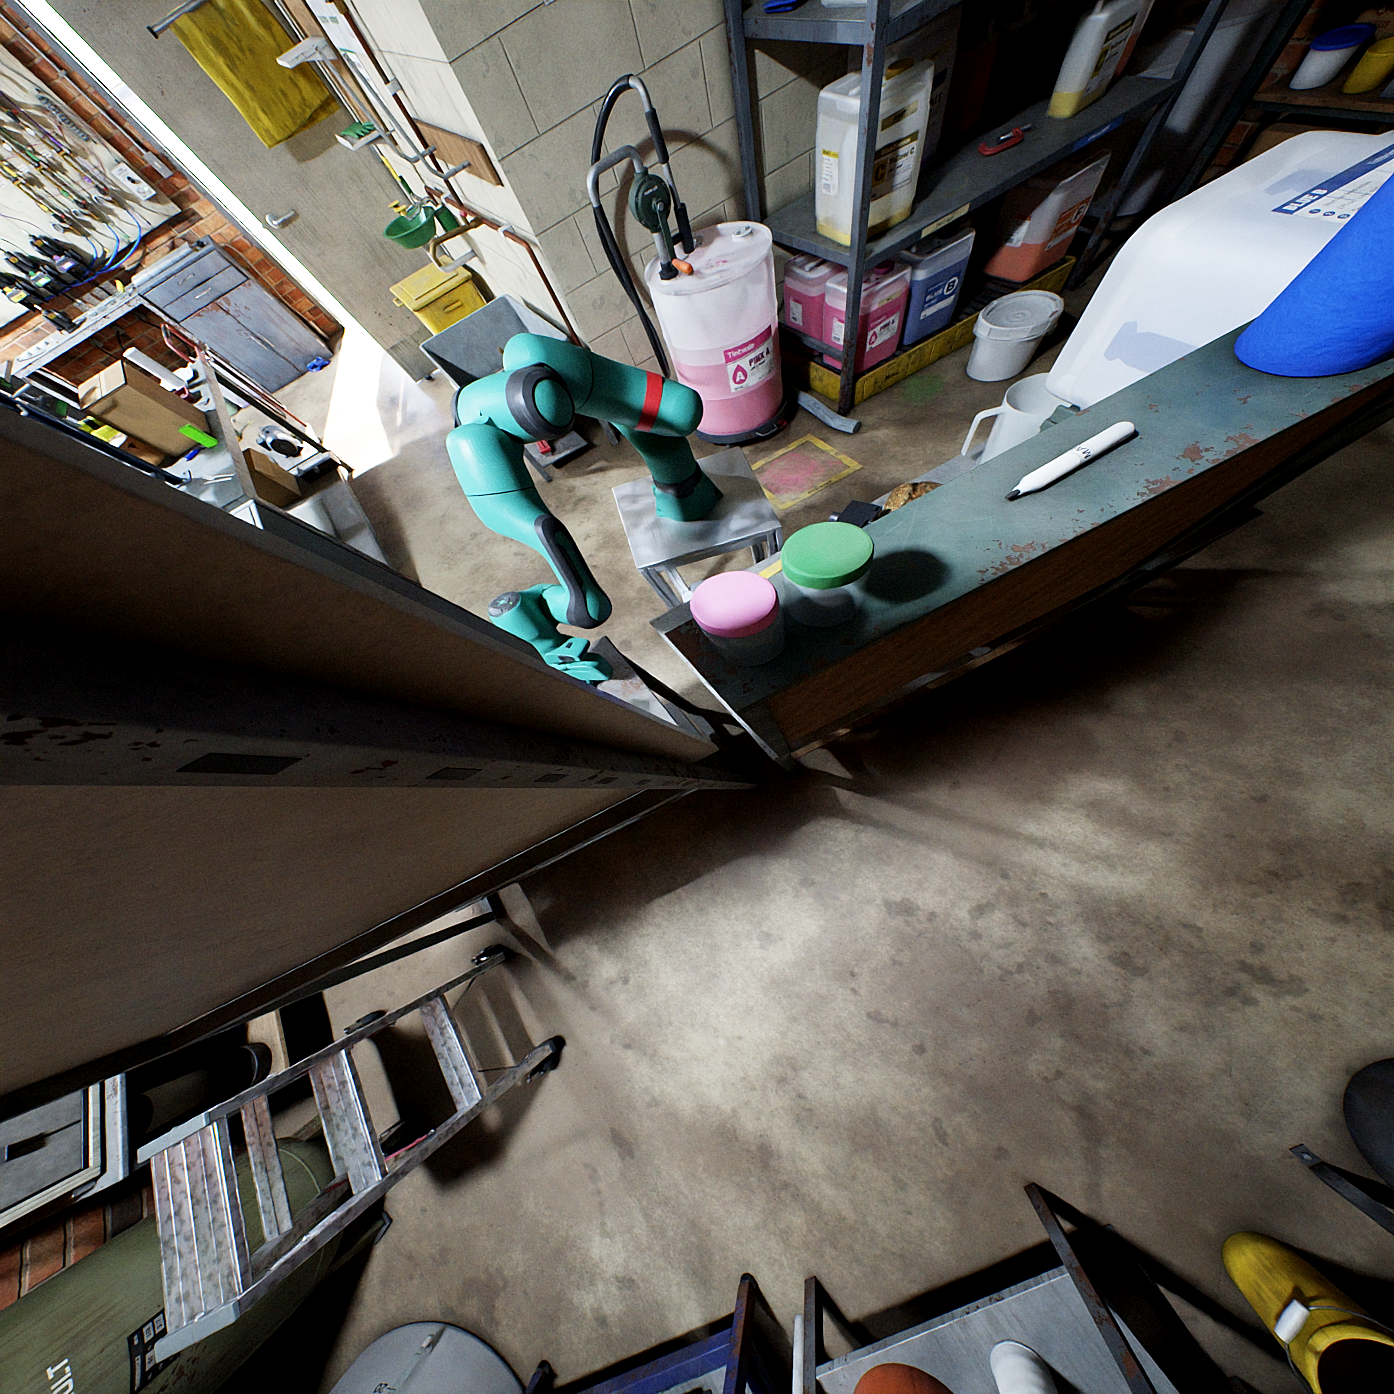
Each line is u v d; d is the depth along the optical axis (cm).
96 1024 54.4
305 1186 133.2
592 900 167.5
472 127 136.5
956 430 202.6
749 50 142.1
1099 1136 114.3
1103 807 138.8
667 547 115.1
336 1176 129.5
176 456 202.4
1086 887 132.8
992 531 38.6
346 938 79.6
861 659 45.2
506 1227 138.2
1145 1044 118.1
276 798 25.7
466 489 67.3
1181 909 125.9
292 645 16.5
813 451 219.0
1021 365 200.1
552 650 85.8
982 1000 129.5
